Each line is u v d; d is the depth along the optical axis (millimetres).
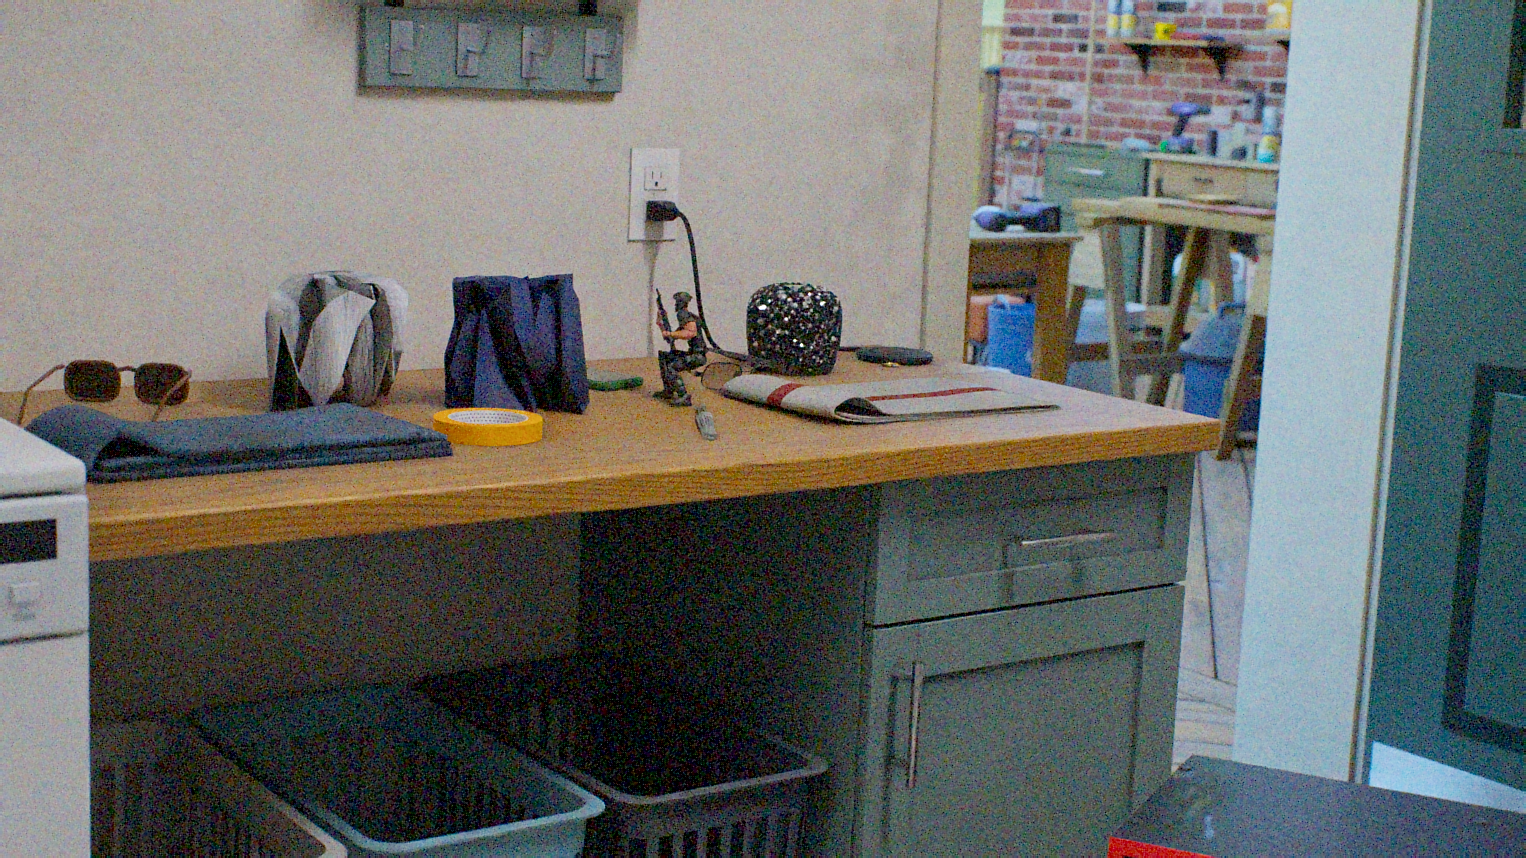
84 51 2366
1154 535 2562
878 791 2374
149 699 2526
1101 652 2543
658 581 2674
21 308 2372
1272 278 3945
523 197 2695
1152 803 2183
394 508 1951
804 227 2941
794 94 2897
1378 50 3719
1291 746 3971
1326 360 3851
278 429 2096
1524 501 3483
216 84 2454
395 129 2585
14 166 2344
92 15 2365
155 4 2401
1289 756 3977
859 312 3016
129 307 2439
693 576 2610
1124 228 10176
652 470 2103
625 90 2752
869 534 2331
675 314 2847
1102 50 11037
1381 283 3729
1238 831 2115
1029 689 2488
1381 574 3717
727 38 2825
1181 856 2058
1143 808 2168
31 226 2364
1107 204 7843
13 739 1687
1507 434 3499
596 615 2799
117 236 2419
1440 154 3569
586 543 2808
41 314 2385
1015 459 2361
